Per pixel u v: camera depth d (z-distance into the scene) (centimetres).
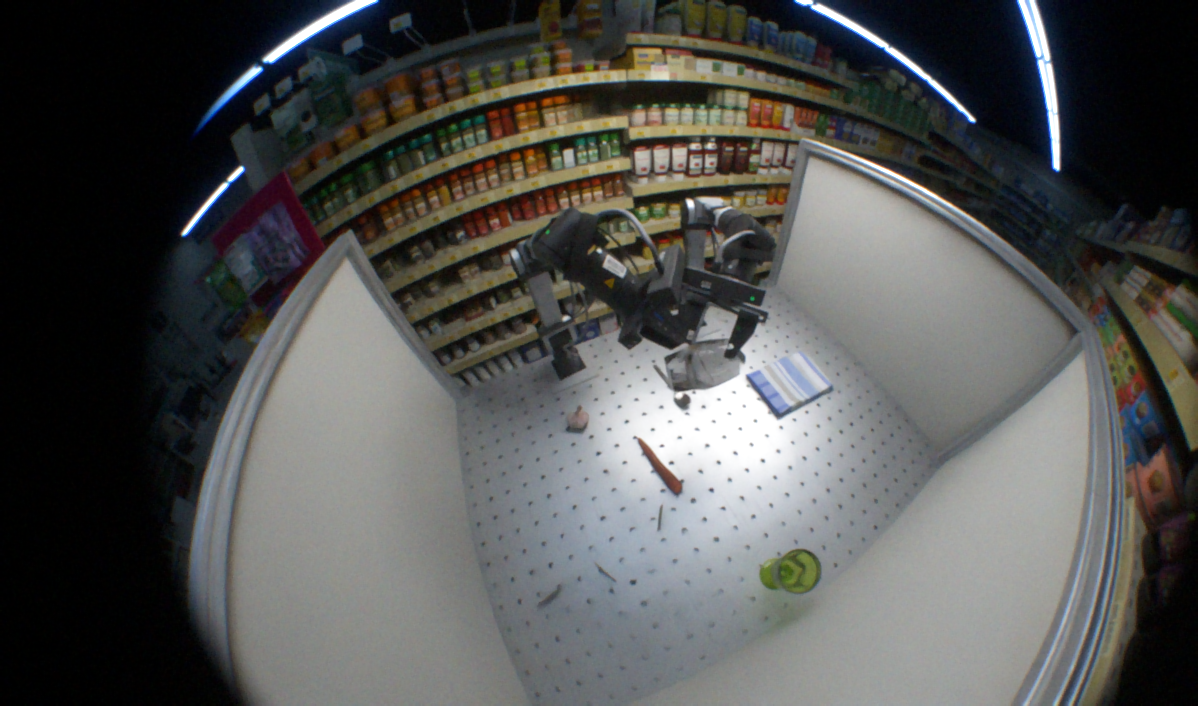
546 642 45.2
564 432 75.7
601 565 56.5
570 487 66.9
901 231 60.4
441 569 39.7
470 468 67.9
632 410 80.3
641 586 54.3
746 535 61.1
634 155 101.0
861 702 14.4
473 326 118.6
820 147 65.9
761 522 62.8
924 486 65.4
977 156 187.0
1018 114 142.1
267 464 13.2
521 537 58.7
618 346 94.3
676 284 34.1
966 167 195.9
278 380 17.4
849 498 65.3
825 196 76.8
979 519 27.4
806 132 117.4
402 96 42.4
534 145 87.0
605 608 51.0
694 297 48.7
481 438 73.3
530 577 53.5
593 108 105.7
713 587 54.3
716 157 115.3
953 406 63.6
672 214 130.7
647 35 60.3
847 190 68.9
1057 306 28.8
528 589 51.8
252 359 12.8
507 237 99.0
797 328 101.6
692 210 62.5
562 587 52.9
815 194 79.6
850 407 81.7
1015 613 9.9
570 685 40.0
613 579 53.2
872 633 24.6
